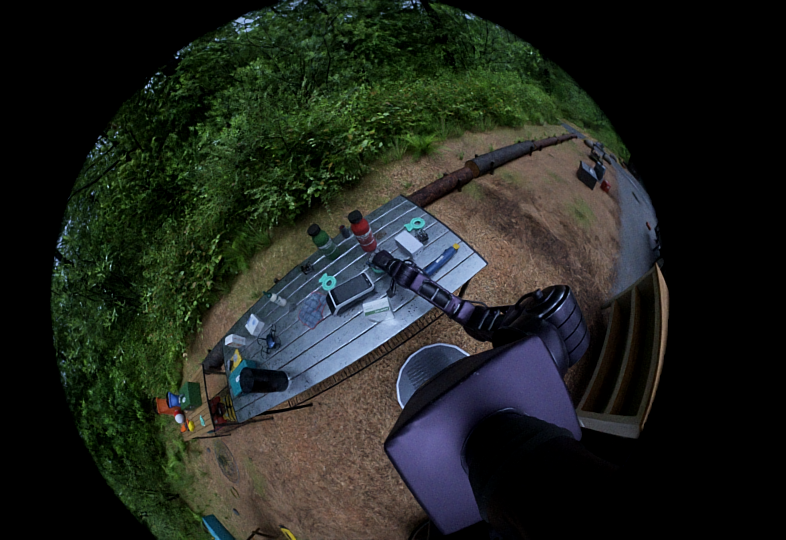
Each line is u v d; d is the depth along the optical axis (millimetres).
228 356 904
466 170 1455
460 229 1442
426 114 1664
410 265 479
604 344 394
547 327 111
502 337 171
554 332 103
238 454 1404
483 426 91
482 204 1439
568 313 99
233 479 1265
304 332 751
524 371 94
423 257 674
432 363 958
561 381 73
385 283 694
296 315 798
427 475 92
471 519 51
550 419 66
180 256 1624
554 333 103
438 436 104
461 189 1560
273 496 1064
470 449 83
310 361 691
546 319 119
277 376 639
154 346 2097
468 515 56
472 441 88
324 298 763
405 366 1009
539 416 73
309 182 1730
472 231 1390
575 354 88
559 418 60
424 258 671
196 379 1040
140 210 1320
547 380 81
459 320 440
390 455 110
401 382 982
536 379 87
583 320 89
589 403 326
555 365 81
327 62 1282
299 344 738
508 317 220
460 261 612
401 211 800
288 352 745
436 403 115
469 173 1462
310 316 740
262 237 1863
